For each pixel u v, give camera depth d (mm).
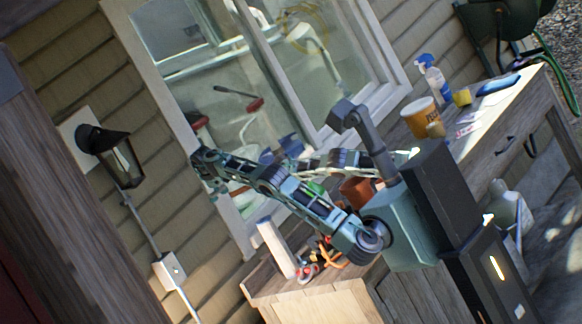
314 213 4510
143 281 2578
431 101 5933
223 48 8175
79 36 4955
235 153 8299
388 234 4521
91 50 5002
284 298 5127
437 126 5800
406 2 6486
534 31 6838
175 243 5080
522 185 6890
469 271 4505
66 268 2469
